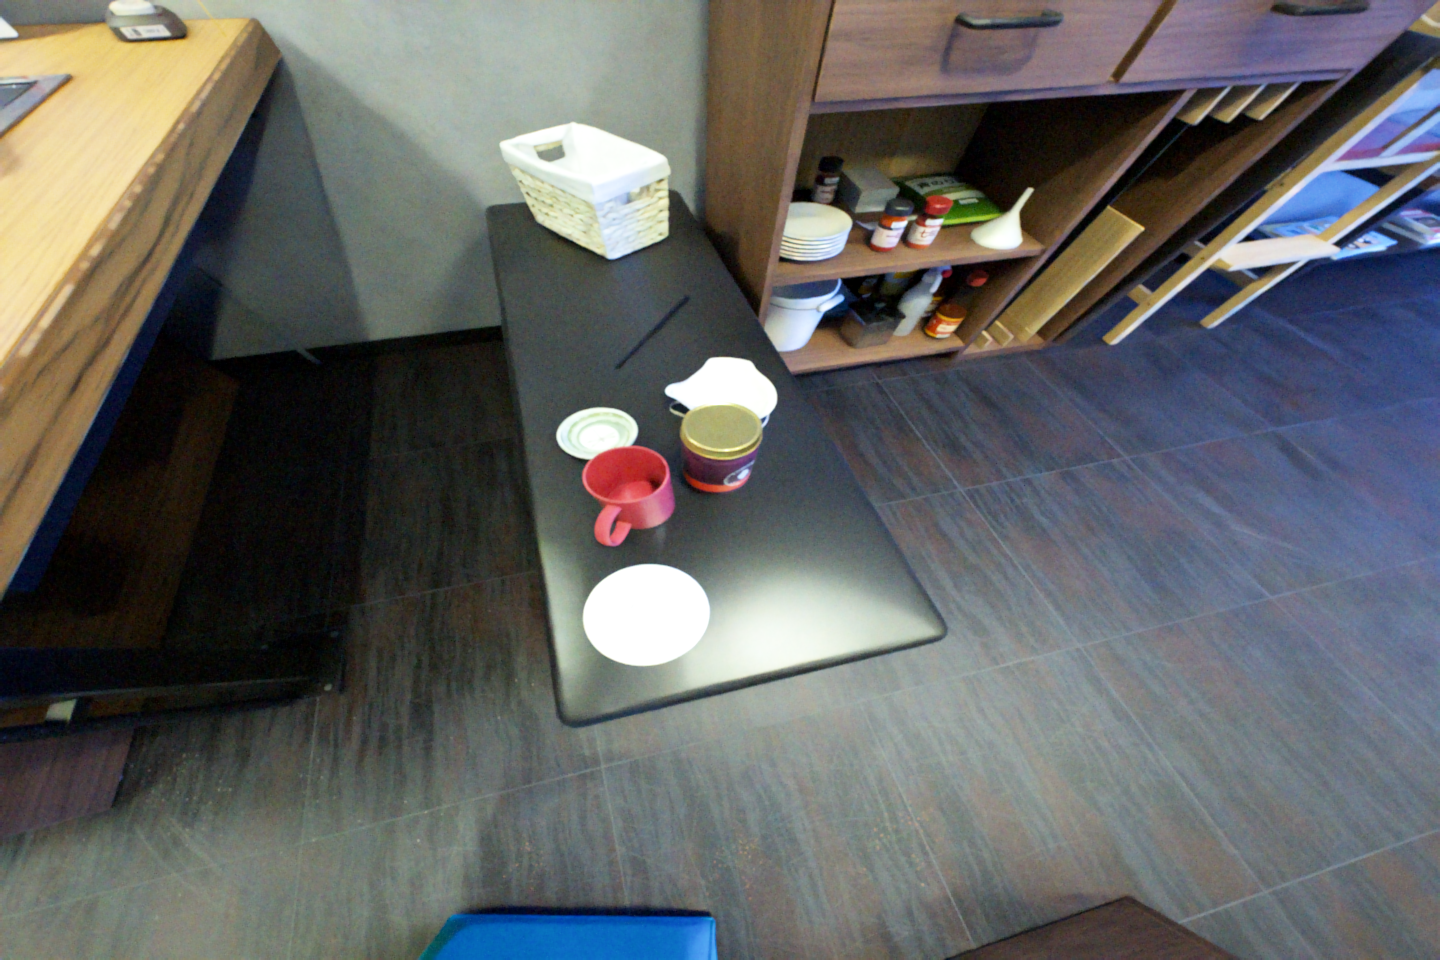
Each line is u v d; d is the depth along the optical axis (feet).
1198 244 4.201
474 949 1.689
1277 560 3.013
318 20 2.012
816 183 2.976
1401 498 3.303
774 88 1.887
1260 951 1.982
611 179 2.046
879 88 1.758
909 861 2.128
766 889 2.064
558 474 1.699
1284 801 2.283
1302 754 2.398
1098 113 2.413
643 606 1.385
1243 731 2.452
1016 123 2.837
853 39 1.591
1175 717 2.484
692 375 1.989
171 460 2.964
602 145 2.344
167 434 2.991
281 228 2.791
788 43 1.698
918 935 1.990
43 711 2.053
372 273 3.197
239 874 2.060
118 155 1.225
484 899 2.029
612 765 2.315
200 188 1.333
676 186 3.071
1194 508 3.224
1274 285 4.291
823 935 1.985
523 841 2.142
